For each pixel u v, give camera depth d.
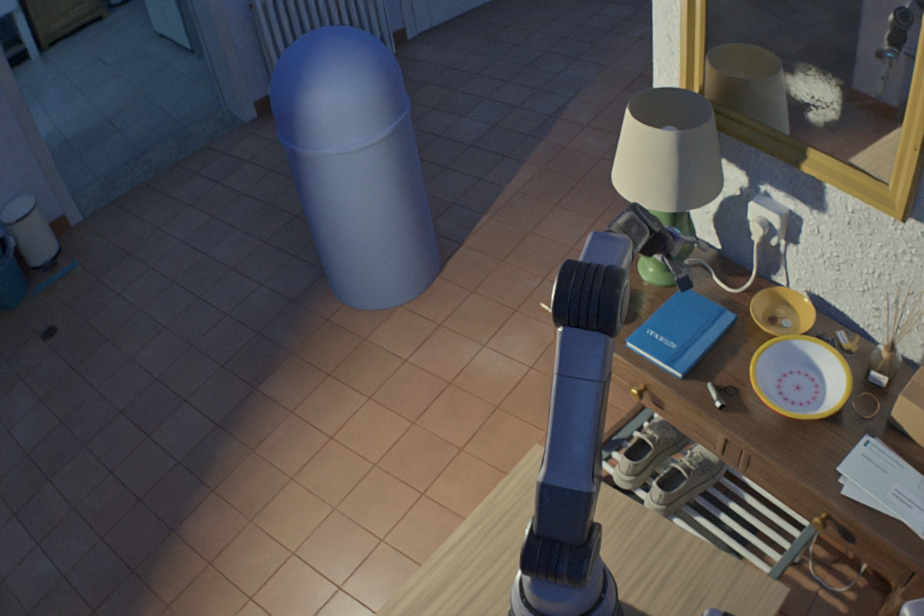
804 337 1.508
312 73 2.327
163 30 5.179
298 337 2.935
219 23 3.748
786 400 1.457
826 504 1.295
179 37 4.957
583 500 0.922
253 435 2.625
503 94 3.996
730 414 1.463
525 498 1.458
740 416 1.456
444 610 1.313
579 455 0.914
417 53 4.476
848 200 1.409
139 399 2.811
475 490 2.365
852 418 1.404
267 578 2.223
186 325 3.069
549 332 2.785
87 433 2.719
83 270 3.449
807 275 1.614
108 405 2.809
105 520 2.428
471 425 2.543
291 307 3.058
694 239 1.234
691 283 1.134
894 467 1.295
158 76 4.884
